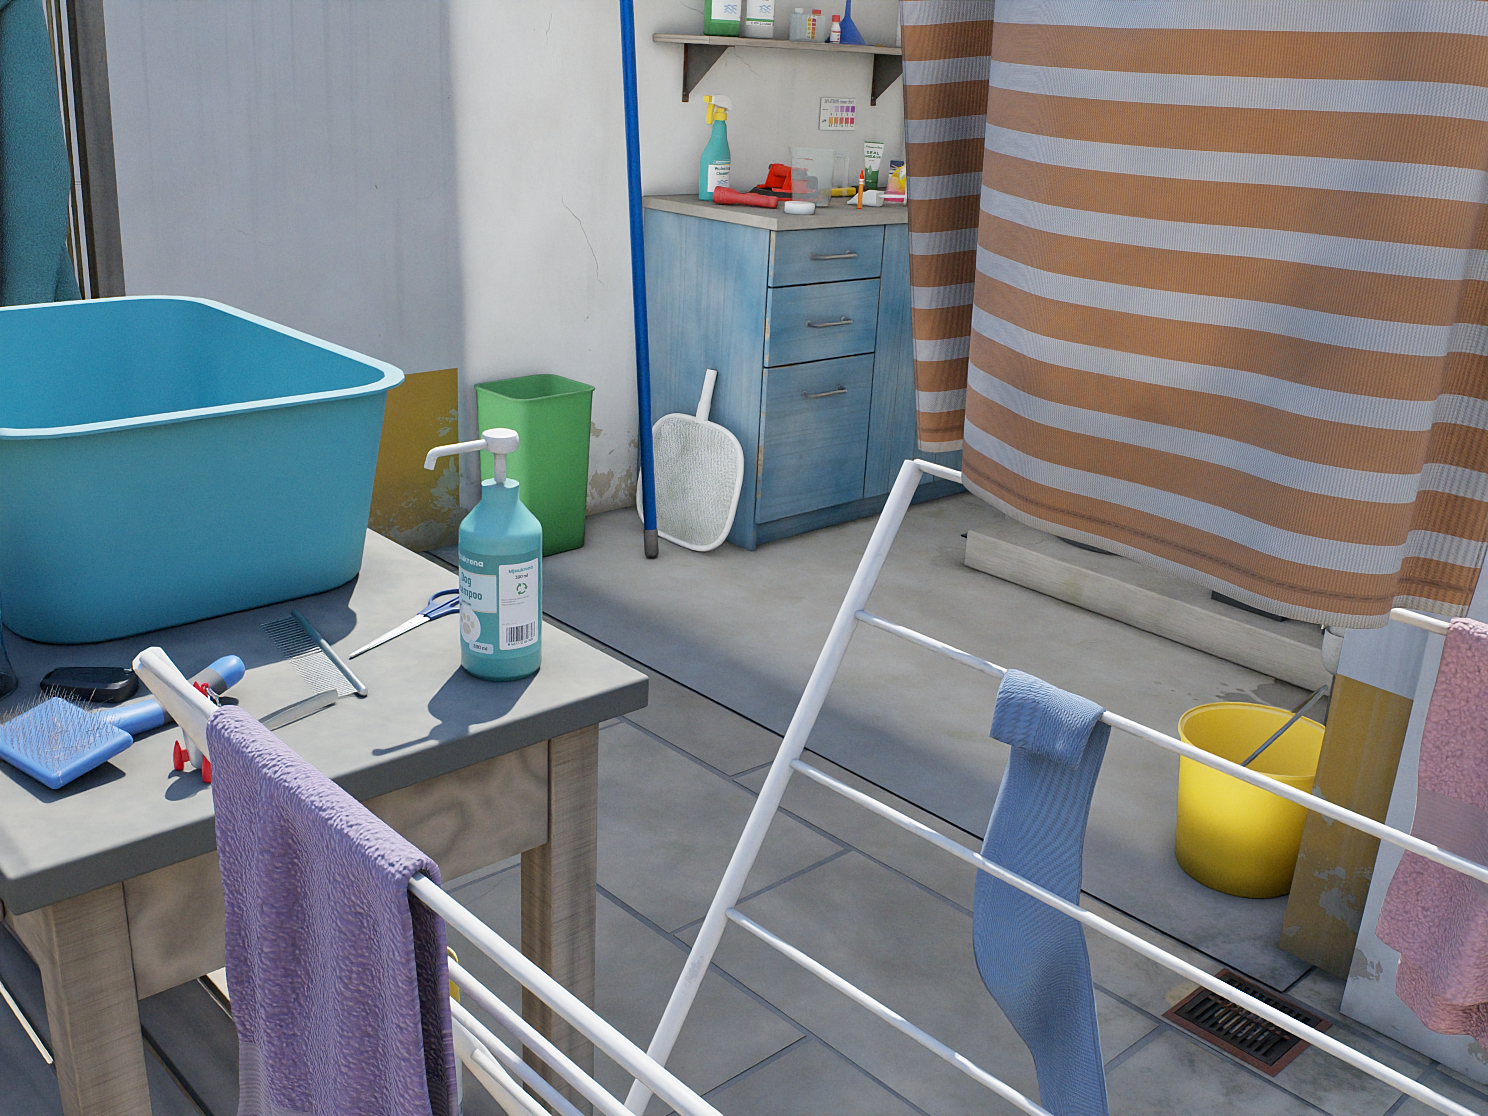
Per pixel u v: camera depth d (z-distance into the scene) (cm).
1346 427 64.7
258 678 117.5
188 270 303.0
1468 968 74.2
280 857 53.4
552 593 341.8
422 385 350.7
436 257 343.2
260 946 54.6
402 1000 48.3
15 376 157.8
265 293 316.3
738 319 363.3
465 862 118.4
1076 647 326.9
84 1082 99.1
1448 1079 190.4
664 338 385.9
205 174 299.6
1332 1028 199.7
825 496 388.0
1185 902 228.6
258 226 310.8
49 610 119.2
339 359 142.5
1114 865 238.4
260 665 119.9
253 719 56.5
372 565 143.5
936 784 262.1
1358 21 61.9
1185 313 70.2
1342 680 201.7
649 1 363.9
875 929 217.7
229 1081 143.8
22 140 189.7
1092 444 75.9
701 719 282.6
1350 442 64.8
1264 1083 188.1
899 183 414.2
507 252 356.5
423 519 362.0
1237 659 321.2
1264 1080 189.0
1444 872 76.6
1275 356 67.6
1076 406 75.8
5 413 157.7
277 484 127.3
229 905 58.7
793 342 362.9
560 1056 54.0
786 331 360.1
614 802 250.1
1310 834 210.0
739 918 97.5
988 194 80.6
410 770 107.5
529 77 346.4
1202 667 319.6
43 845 92.0
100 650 120.9
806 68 406.9
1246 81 65.0
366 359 140.3
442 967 49.1
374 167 325.6
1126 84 68.5
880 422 395.0
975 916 94.0
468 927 45.1
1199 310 69.7
